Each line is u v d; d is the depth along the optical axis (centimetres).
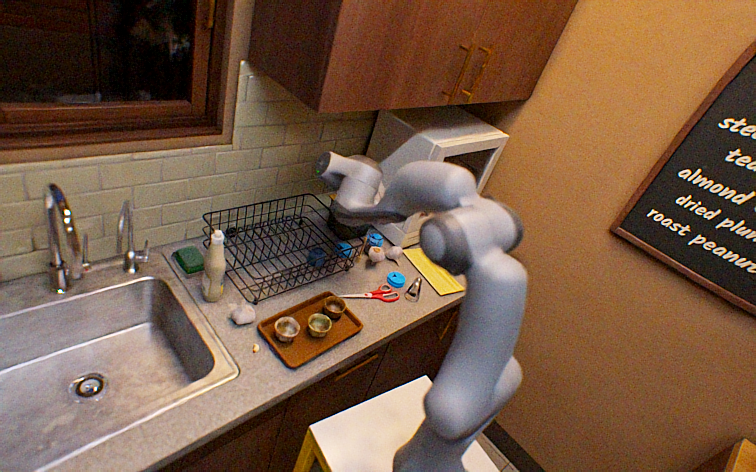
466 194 87.0
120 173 117.2
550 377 188.5
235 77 123.4
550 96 164.6
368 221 108.5
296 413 133.9
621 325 163.4
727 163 131.1
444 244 79.5
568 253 171.8
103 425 93.3
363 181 112.8
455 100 139.0
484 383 84.3
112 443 91.3
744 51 124.5
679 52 135.6
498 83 149.4
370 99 114.1
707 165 134.2
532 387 195.8
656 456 164.9
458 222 80.4
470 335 84.0
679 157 138.5
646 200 147.2
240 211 152.0
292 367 114.7
